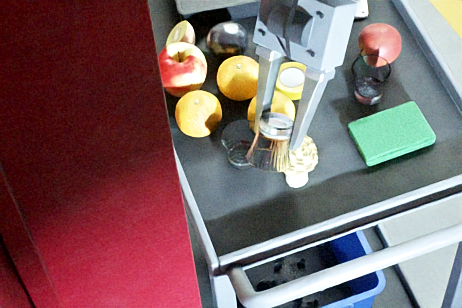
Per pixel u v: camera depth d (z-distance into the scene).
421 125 1.460
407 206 1.397
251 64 1.492
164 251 0.762
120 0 0.535
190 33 1.560
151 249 0.753
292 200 1.421
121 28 0.552
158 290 0.808
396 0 1.607
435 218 2.354
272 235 1.391
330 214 1.405
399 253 1.315
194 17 1.596
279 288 1.295
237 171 1.454
